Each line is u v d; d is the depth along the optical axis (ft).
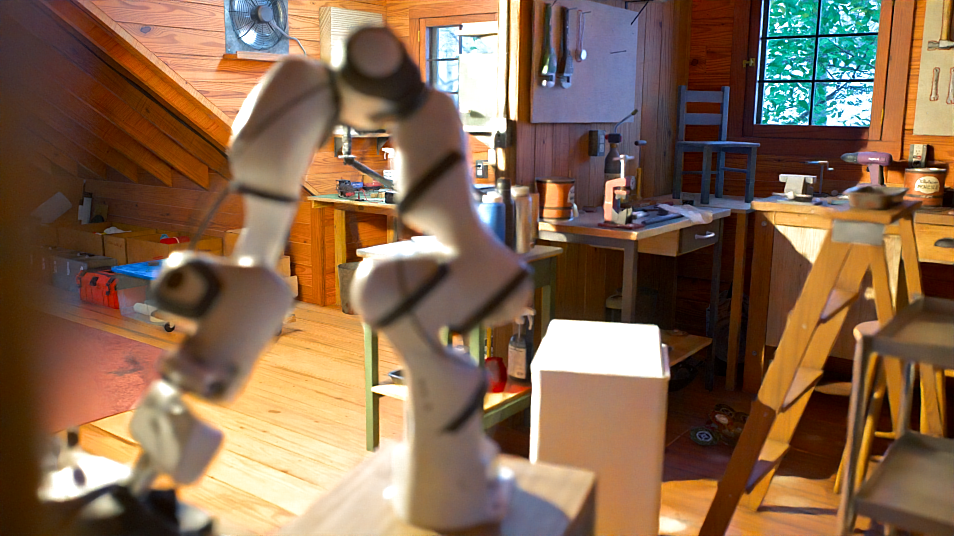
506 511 4.015
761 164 13.964
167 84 15.277
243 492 9.178
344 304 17.249
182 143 17.403
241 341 3.382
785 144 13.624
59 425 0.523
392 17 18.334
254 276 3.433
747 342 12.557
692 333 15.147
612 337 7.441
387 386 10.147
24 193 0.460
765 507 8.954
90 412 11.475
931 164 12.442
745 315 13.136
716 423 11.075
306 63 3.776
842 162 13.192
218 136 16.308
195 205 20.269
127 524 3.222
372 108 3.845
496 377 10.538
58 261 0.499
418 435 3.838
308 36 16.704
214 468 9.779
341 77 3.705
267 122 3.411
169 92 15.330
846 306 7.524
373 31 3.662
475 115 11.219
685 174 14.794
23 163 0.455
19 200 0.460
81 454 4.185
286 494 9.140
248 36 15.649
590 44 11.393
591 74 11.512
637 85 12.937
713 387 12.887
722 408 11.446
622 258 13.230
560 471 4.471
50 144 0.475
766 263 12.214
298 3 16.398
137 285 17.714
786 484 9.515
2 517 0.517
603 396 7.032
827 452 10.432
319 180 17.411
